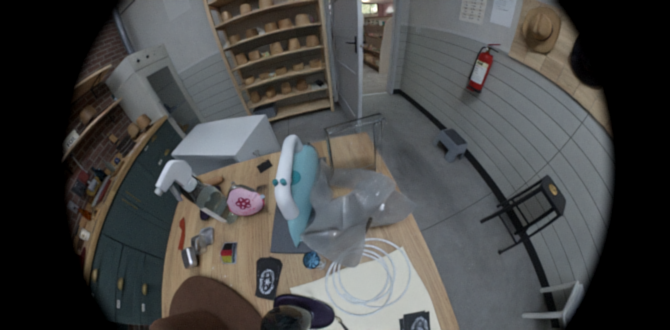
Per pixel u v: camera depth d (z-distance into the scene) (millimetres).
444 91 1504
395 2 1313
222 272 285
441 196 1208
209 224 372
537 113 541
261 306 241
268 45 1476
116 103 504
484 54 736
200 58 1237
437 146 1605
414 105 2192
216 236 348
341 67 1659
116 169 485
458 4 738
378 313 228
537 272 509
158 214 830
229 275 282
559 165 424
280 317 150
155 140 910
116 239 337
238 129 761
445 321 188
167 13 578
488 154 1142
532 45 347
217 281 251
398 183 1340
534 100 534
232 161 696
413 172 1402
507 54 600
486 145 1145
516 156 824
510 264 686
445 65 1324
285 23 1159
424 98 1911
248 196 334
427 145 1624
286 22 1153
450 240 957
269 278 280
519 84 615
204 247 308
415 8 1260
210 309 212
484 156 1197
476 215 1038
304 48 1419
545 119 485
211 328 156
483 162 1224
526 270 587
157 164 919
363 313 232
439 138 1503
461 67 1130
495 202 1072
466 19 771
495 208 1035
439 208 1141
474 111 1184
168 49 917
